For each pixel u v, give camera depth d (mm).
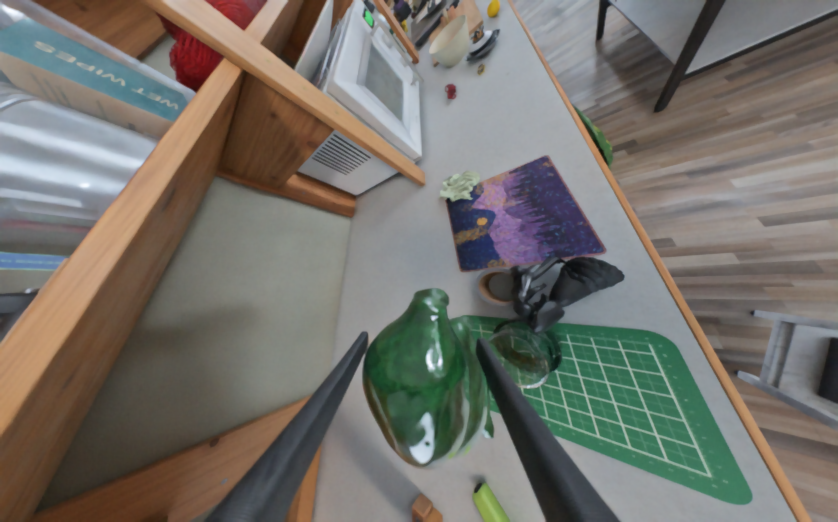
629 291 231
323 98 321
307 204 652
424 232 486
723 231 755
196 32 211
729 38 751
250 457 390
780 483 150
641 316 219
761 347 639
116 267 143
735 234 735
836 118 675
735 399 171
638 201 937
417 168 523
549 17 1634
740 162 778
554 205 309
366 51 462
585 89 1261
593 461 210
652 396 198
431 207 497
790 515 144
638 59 1118
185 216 326
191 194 290
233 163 456
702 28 664
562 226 294
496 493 253
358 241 686
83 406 239
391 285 505
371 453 392
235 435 382
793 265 646
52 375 123
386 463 364
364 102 397
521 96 420
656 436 189
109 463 292
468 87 548
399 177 639
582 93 1265
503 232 350
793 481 552
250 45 247
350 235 740
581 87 1281
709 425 174
